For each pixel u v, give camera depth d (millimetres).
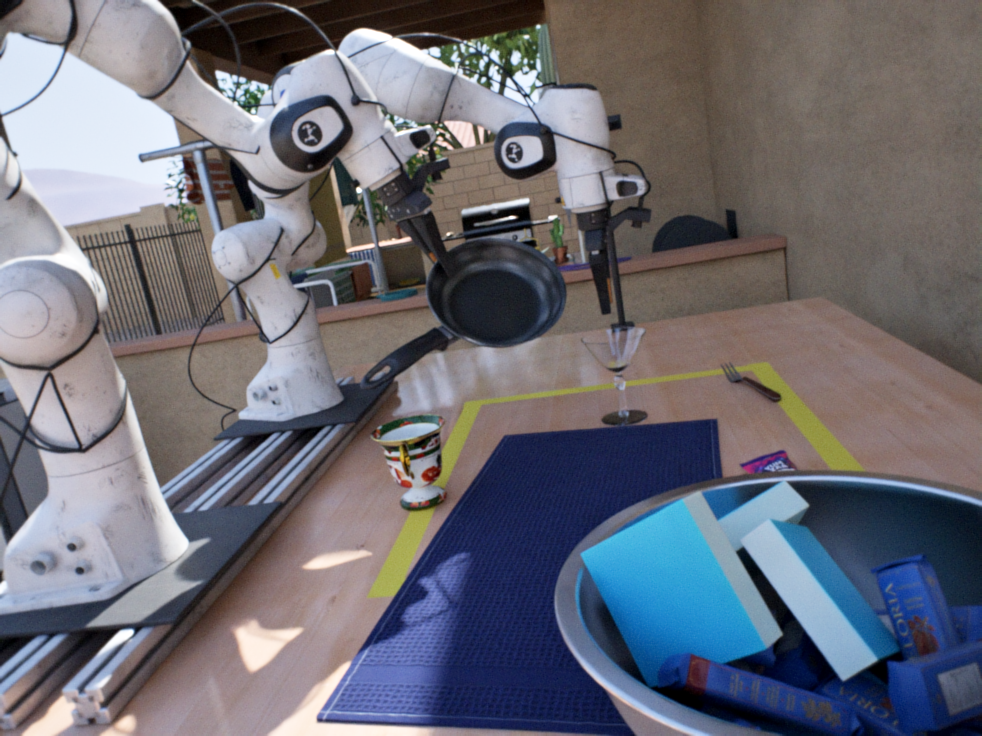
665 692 569
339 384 1780
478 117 1286
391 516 1064
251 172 1065
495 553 895
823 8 2042
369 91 1027
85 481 873
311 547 1012
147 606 829
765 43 2626
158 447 3254
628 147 3911
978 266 1445
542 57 9832
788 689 459
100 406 869
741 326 1769
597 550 548
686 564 498
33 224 861
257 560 1003
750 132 3009
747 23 2819
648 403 1344
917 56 1563
